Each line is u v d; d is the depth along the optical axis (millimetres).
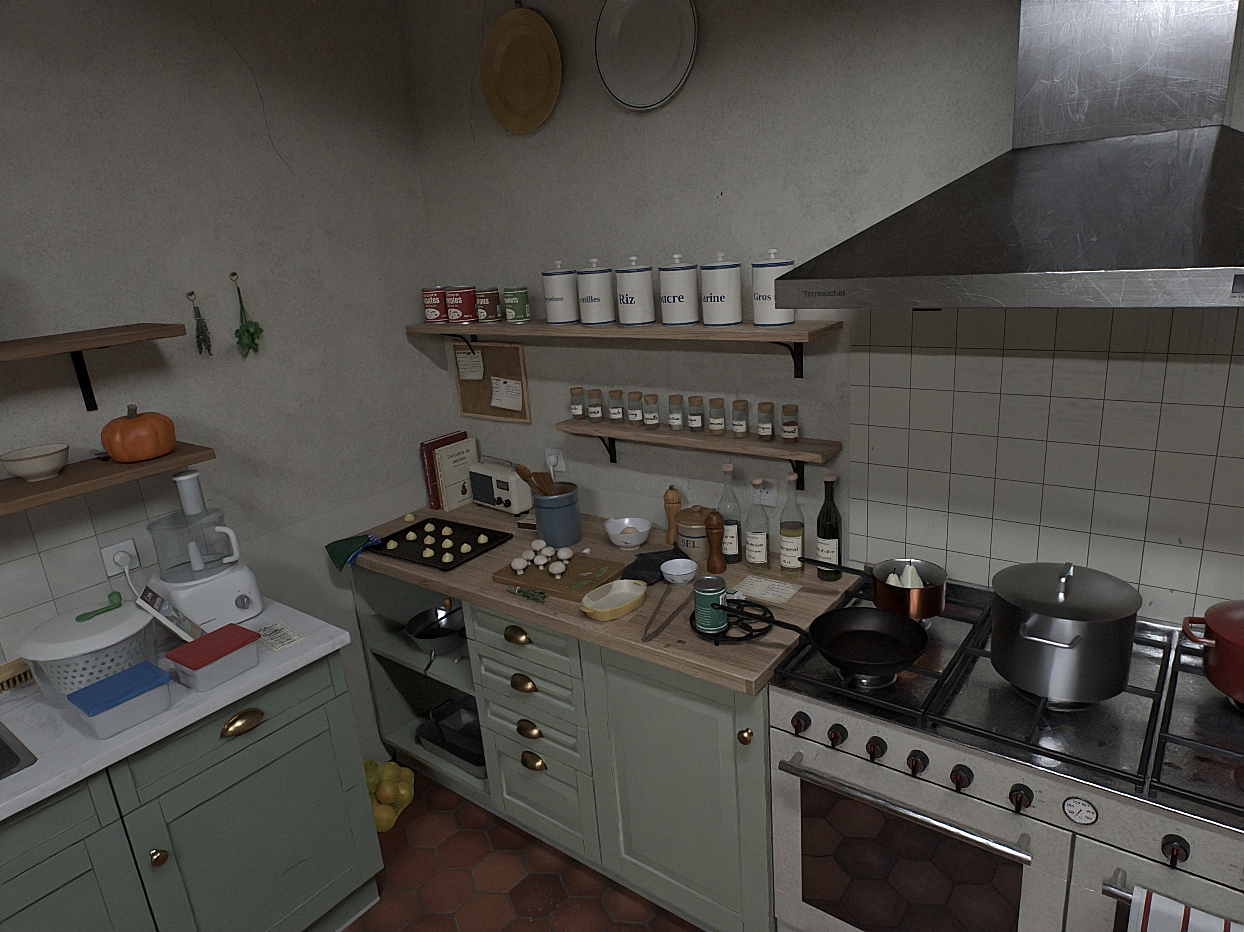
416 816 2630
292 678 1925
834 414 2033
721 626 1800
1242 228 1100
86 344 1783
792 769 1631
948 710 1533
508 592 2140
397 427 2781
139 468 1902
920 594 1767
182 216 2144
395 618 2826
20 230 1867
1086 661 1425
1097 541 1728
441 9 2466
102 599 2095
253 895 1921
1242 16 1284
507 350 2694
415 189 2722
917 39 1679
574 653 2033
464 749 2745
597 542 2433
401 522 2751
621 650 1862
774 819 1780
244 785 1868
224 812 1836
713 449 2137
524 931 2161
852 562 2119
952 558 1939
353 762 2097
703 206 2098
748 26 1892
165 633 2066
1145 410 1605
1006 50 1587
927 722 1486
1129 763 1353
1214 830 1226
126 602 1883
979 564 1902
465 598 2193
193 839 1786
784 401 2110
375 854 2193
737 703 1738
